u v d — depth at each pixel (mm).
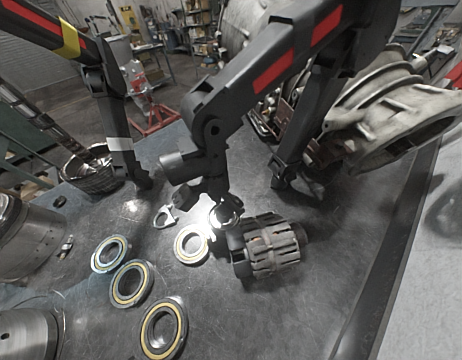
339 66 193
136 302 317
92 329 309
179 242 386
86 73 350
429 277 221
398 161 504
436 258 231
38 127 383
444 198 298
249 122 748
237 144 647
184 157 200
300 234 302
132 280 361
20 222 363
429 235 271
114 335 300
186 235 398
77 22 5304
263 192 481
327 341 267
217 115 165
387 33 169
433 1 668
